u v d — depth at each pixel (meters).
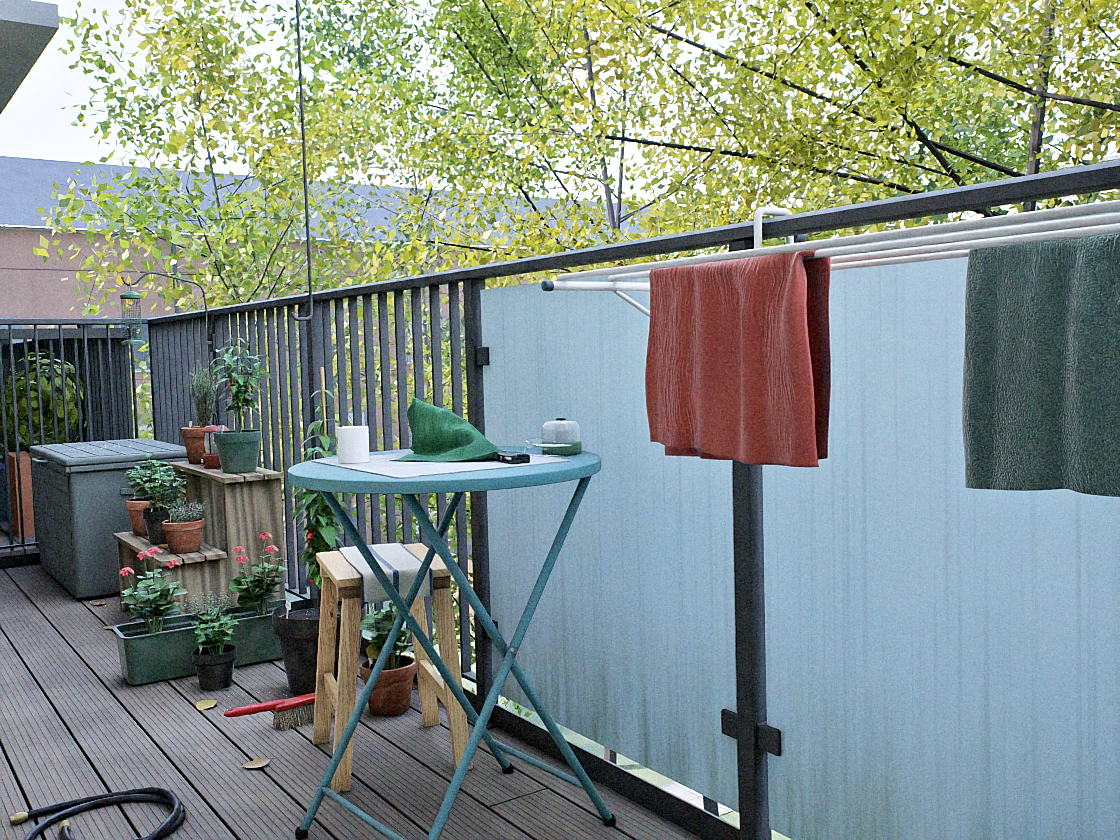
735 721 1.813
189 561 3.300
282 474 3.460
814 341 1.232
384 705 2.605
